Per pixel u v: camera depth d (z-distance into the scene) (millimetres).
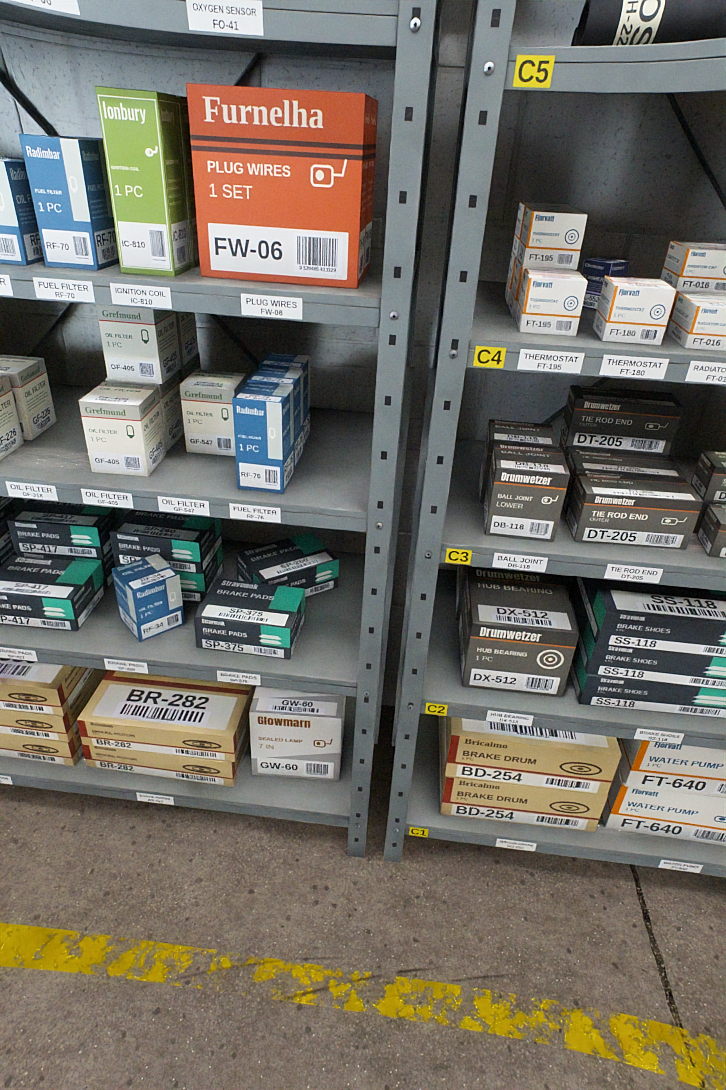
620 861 1269
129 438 967
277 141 755
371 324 802
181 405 1123
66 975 1142
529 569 956
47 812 1403
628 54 649
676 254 862
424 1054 1067
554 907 1279
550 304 817
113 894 1260
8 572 1214
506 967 1182
